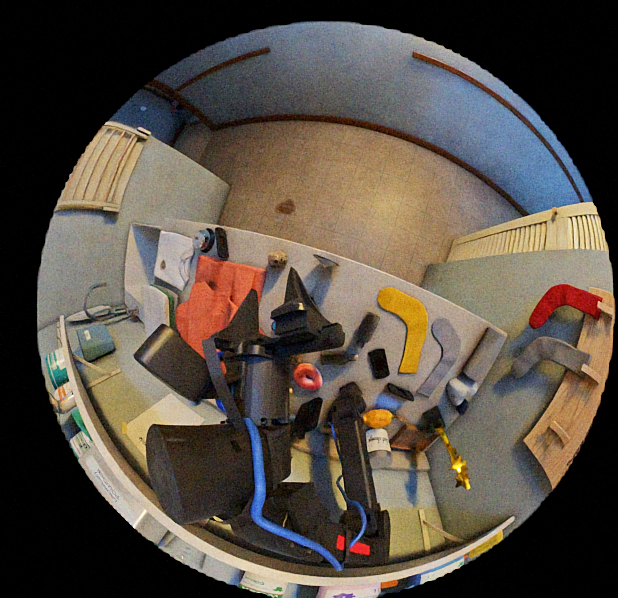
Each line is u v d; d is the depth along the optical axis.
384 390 0.444
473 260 0.623
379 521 0.126
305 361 0.458
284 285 0.422
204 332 0.443
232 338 0.165
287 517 0.057
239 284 0.394
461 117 0.413
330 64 0.317
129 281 0.643
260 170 1.170
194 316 0.421
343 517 0.155
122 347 0.413
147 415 0.281
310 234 1.247
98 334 0.290
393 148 0.973
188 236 0.436
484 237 0.693
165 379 0.054
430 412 0.425
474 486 0.194
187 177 0.762
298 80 0.493
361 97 0.608
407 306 0.383
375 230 1.171
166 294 0.447
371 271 0.385
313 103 0.757
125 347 0.426
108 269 0.466
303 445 0.438
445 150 0.820
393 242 1.169
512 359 0.306
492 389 0.343
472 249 0.804
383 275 0.382
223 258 0.432
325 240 1.241
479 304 0.533
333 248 1.246
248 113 0.878
